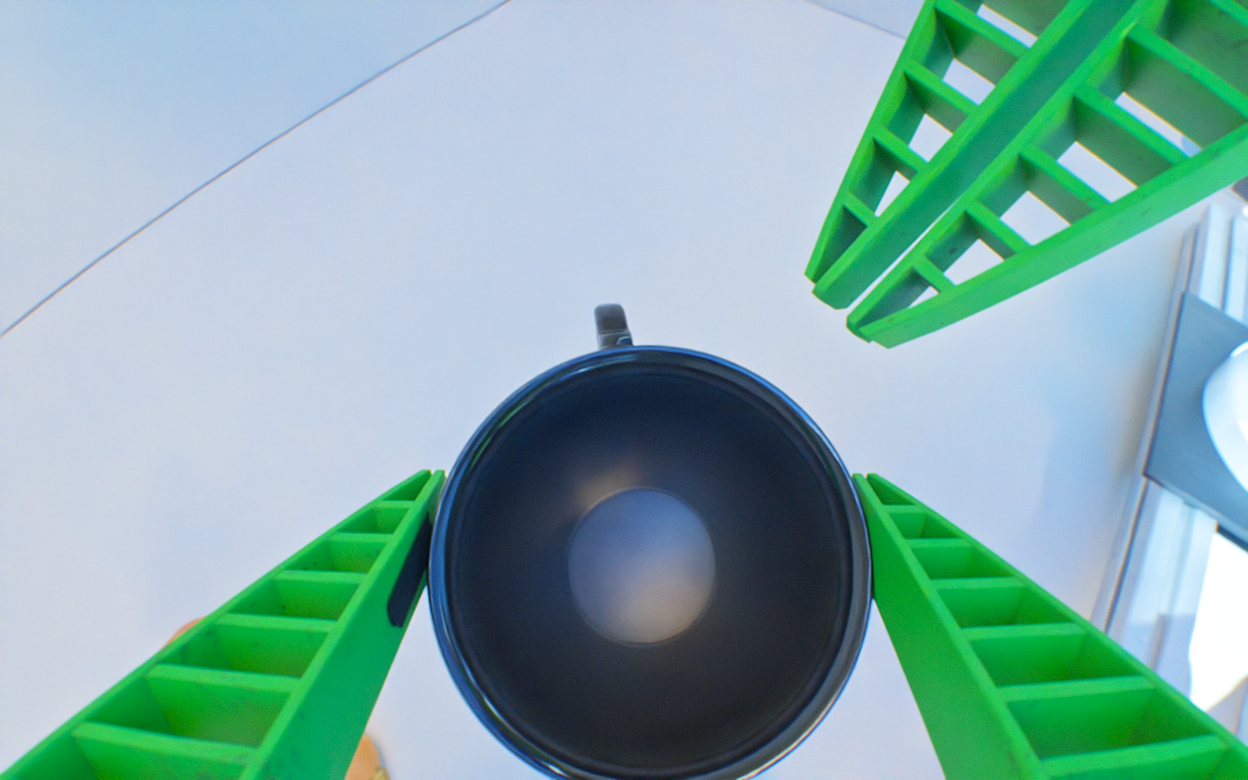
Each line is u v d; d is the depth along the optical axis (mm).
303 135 560
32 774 57
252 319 447
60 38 369
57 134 401
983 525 383
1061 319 476
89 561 347
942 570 101
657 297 471
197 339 436
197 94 476
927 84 95
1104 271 507
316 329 444
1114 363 455
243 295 458
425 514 113
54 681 308
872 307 98
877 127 99
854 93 625
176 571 348
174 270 470
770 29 686
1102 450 414
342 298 460
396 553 100
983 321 471
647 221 513
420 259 482
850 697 328
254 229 495
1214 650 340
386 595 96
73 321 440
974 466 405
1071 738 73
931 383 438
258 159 542
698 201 528
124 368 420
